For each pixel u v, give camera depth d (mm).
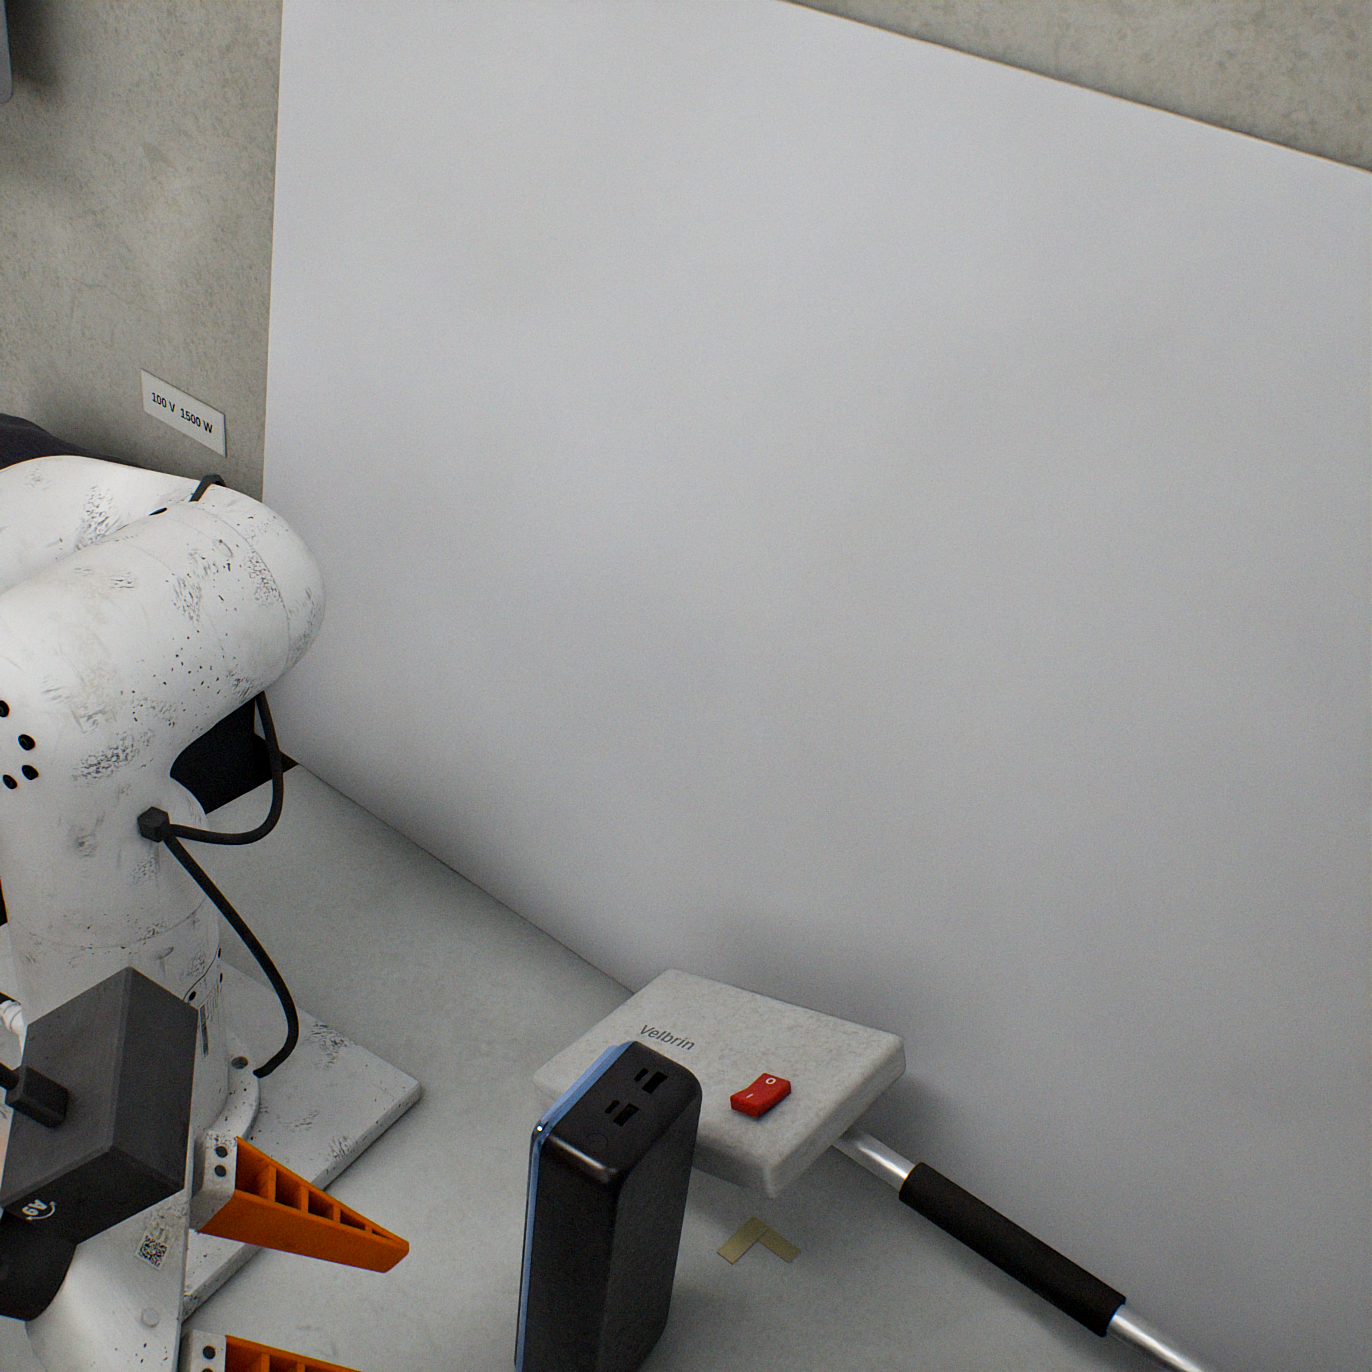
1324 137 623
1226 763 719
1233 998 750
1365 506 649
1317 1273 763
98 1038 524
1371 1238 740
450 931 1036
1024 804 790
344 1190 874
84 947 766
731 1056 839
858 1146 823
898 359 762
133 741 708
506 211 886
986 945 829
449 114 891
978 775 802
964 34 701
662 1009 889
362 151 940
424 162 913
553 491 924
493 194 888
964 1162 879
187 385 1165
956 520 768
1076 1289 761
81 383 1254
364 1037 960
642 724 934
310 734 1136
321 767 1139
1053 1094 829
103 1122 498
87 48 1098
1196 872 743
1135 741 743
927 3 707
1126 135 666
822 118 750
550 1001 995
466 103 881
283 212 997
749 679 875
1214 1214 790
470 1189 881
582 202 851
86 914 755
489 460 949
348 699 1098
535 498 935
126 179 1123
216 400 1149
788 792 881
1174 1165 796
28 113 1170
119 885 750
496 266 902
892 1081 827
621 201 836
